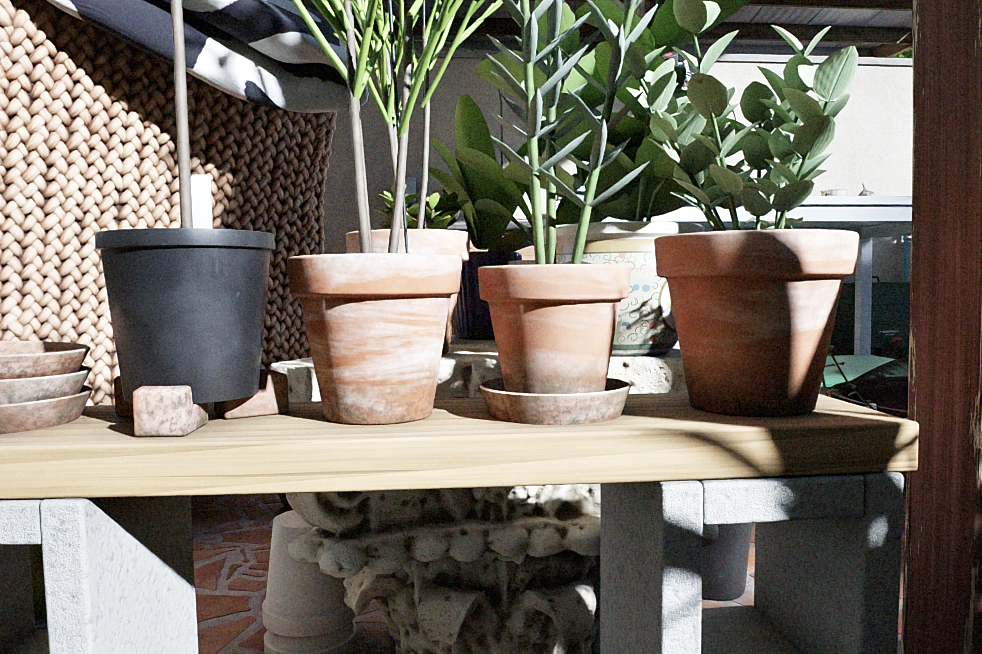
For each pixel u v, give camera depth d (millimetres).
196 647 699
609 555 689
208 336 556
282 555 1045
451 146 4034
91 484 510
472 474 531
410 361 572
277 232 1640
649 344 861
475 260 1147
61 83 1238
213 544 1555
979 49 626
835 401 659
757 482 544
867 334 3025
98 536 526
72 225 1323
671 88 586
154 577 614
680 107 722
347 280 541
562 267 552
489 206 1129
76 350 591
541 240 594
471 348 1010
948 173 671
